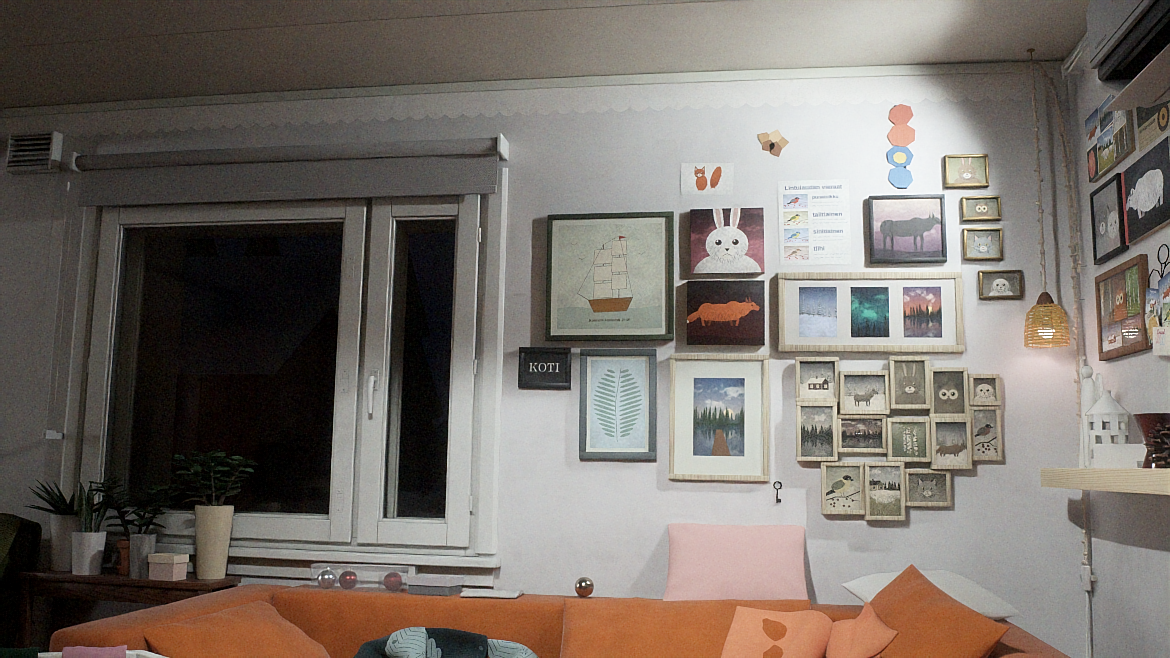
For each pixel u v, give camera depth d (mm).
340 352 3099
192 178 3222
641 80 3080
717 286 2948
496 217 3088
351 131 3222
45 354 3287
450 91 3176
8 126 3434
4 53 2959
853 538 2809
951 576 2584
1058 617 2694
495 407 3006
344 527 3020
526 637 2649
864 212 2930
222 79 3174
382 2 2624
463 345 3040
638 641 2404
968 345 2832
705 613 2490
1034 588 2715
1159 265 2258
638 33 2795
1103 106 2552
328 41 2876
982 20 2651
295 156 3143
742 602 2555
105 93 3299
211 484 2909
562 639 2530
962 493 2780
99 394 3209
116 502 3037
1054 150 2869
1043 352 2797
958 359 2831
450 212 3106
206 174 3216
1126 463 2219
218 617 2392
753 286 2932
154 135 3335
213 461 2896
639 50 2912
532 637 2647
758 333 2911
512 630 2658
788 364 2904
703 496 2890
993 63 2919
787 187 2975
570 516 2941
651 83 3077
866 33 2757
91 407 3208
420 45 2900
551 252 3041
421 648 2649
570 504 2946
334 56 2985
